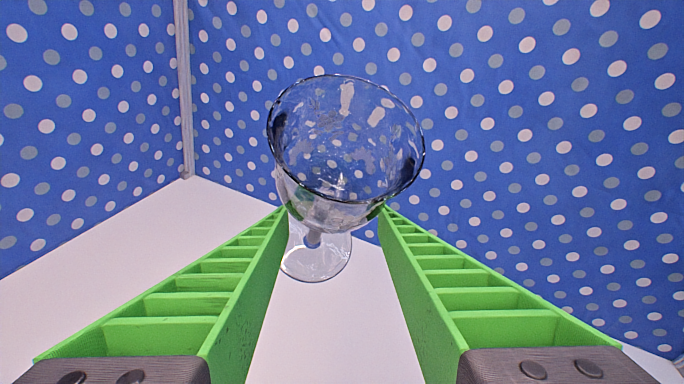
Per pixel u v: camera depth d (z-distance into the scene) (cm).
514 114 55.8
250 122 74.1
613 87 49.6
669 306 63.3
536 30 49.3
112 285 54.9
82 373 5.7
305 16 59.1
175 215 72.9
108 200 66.0
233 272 10.7
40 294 50.9
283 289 62.2
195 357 6.2
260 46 64.6
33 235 53.9
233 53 67.2
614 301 66.5
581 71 49.9
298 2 58.3
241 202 82.3
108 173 63.7
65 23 47.5
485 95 55.8
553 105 53.3
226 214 77.0
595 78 49.8
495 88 54.8
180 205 76.1
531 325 7.6
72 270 55.6
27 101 46.4
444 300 8.7
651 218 56.7
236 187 85.4
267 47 64.2
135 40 59.2
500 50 52.0
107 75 56.4
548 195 60.5
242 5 61.8
